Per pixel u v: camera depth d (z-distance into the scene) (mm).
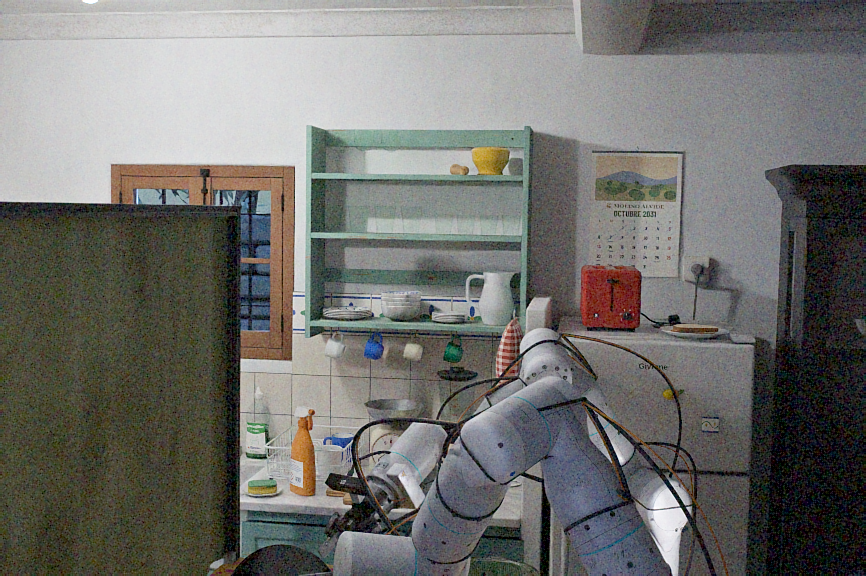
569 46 3539
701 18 3442
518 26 3544
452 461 1479
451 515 1511
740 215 3488
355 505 2116
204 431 2778
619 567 1382
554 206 3586
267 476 3416
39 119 3873
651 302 3558
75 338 2099
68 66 3839
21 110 3882
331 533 2076
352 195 3699
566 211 3581
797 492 3111
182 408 2654
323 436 3773
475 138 3582
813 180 3003
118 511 2330
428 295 3673
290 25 3671
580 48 3533
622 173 3535
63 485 2063
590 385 2192
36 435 1987
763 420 3527
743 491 2907
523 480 3100
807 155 3440
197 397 2726
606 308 3087
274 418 3798
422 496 2135
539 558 3112
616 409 2948
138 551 2416
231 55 3734
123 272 2313
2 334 1847
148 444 2436
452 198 3641
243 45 3724
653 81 3502
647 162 3519
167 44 3770
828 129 3423
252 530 3230
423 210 3660
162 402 2516
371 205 3690
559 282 3603
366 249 3705
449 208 3645
